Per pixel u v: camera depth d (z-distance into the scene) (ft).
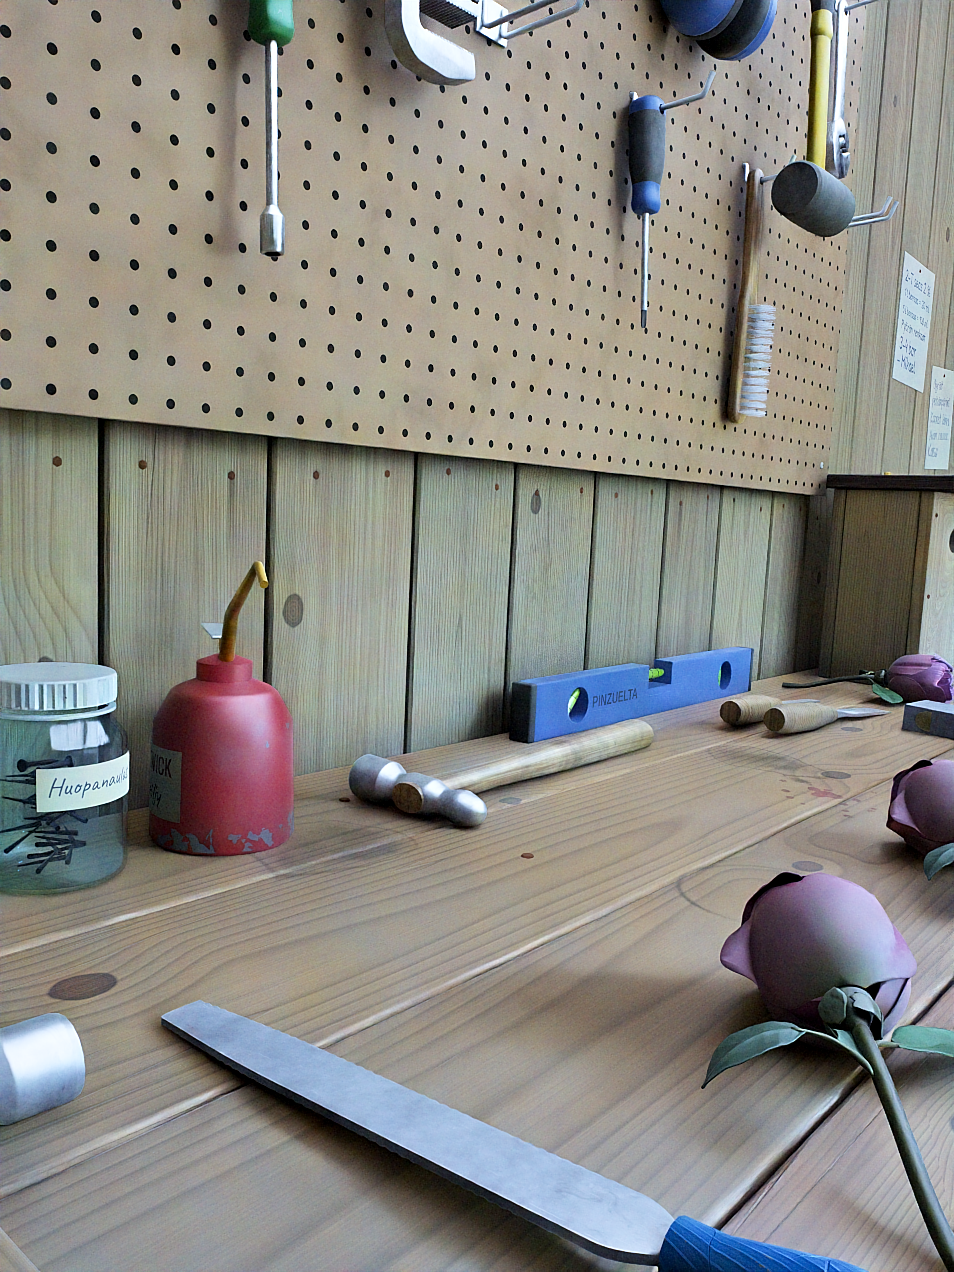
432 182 2.541
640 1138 1.095
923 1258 0.926
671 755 2.915
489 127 2.672
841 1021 1.203
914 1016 1.411
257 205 2.165
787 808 2.418
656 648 3.797
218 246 2.106
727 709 3.282
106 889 1.723
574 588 3.342
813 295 4.266
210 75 2.043
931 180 5.374
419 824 2.166
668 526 3.744
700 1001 1.418
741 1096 1.184
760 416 3.741
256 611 2.386
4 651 1.947
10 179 1.775
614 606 3.534
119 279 1.951
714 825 2.255
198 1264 0.881
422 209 2.527
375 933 1.598
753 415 3.756
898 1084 1.223
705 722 3.423
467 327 2.700
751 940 1.342
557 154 2.895
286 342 2.265
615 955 1.557
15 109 1.766
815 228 3.641
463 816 2.128
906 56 4.930
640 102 3.052
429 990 1.418
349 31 2.290
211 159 2.068
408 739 2.838
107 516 2.078
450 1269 0.890
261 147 2.154
